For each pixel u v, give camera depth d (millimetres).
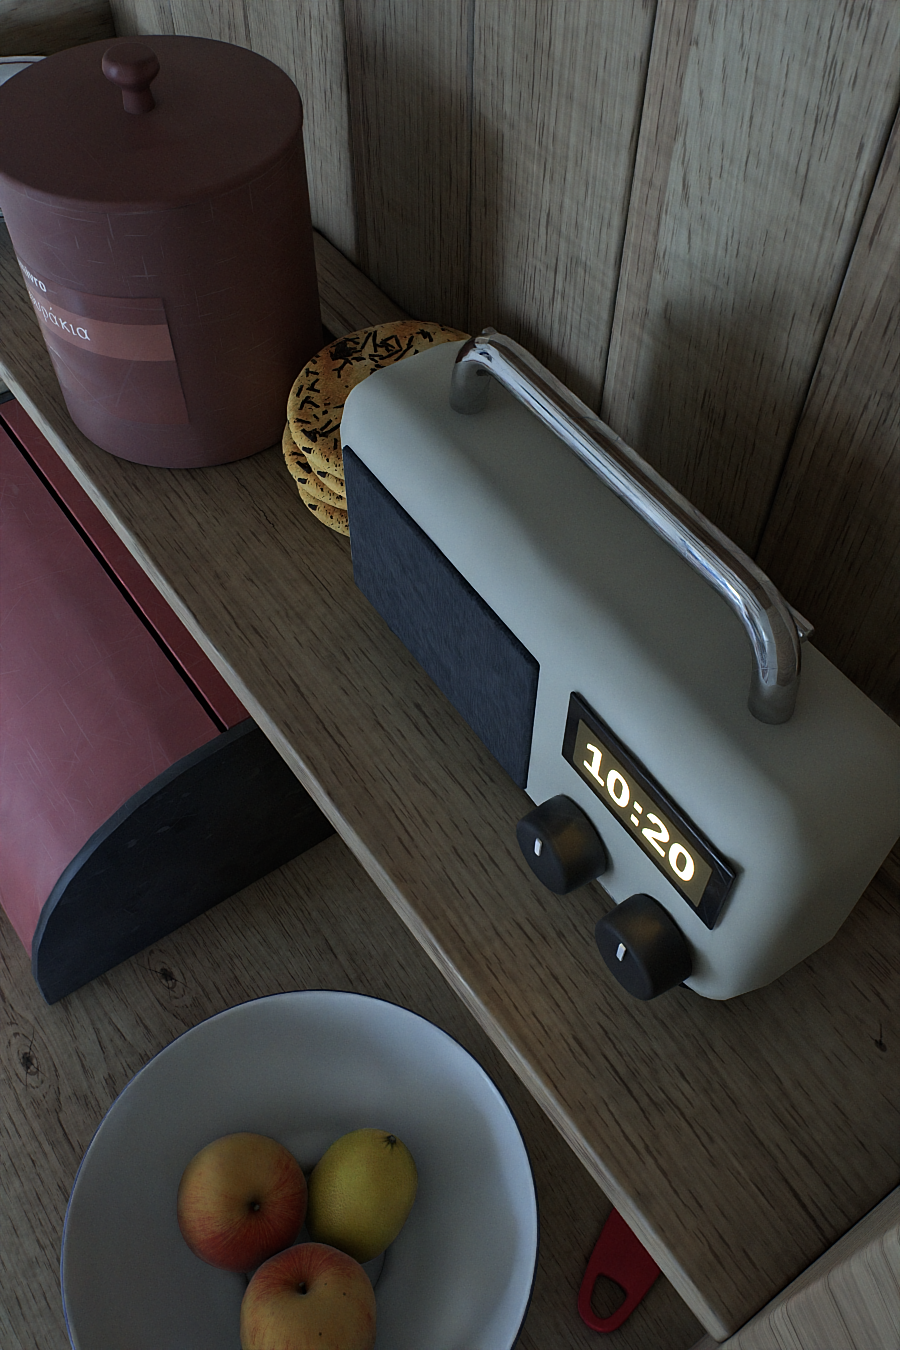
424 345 487
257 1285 598
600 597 324
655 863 325
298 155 450
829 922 334
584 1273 669
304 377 483
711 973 336
